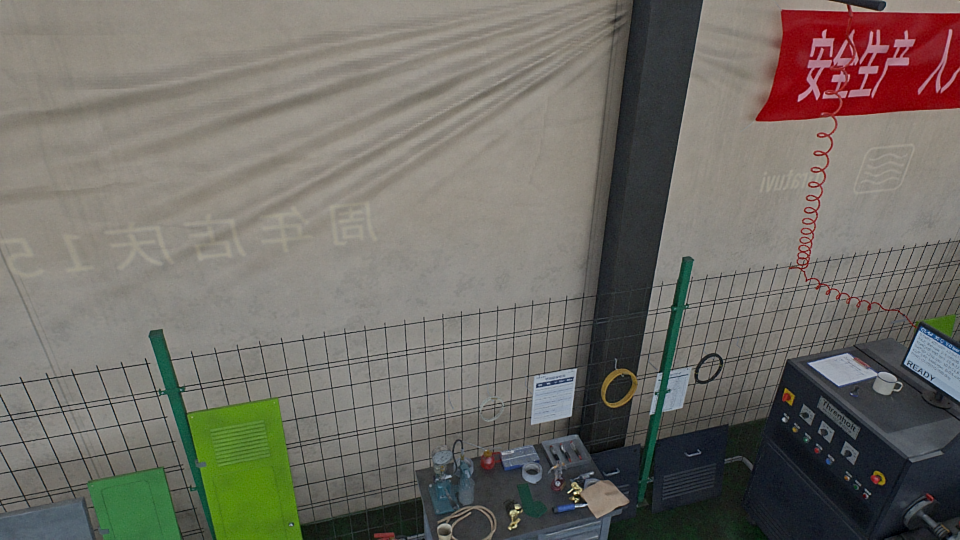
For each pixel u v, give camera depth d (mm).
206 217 2814
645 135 2896
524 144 3126
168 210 2743
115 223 2700
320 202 2938
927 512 2994
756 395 4762
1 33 2275
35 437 3102
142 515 2899
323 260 3102
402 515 4050
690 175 3543
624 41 3034
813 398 3309
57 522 2819
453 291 3440
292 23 2546
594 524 3142
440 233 3232
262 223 2907
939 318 4156
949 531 2895
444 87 2856
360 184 2952
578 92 3086
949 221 4440
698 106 3336
